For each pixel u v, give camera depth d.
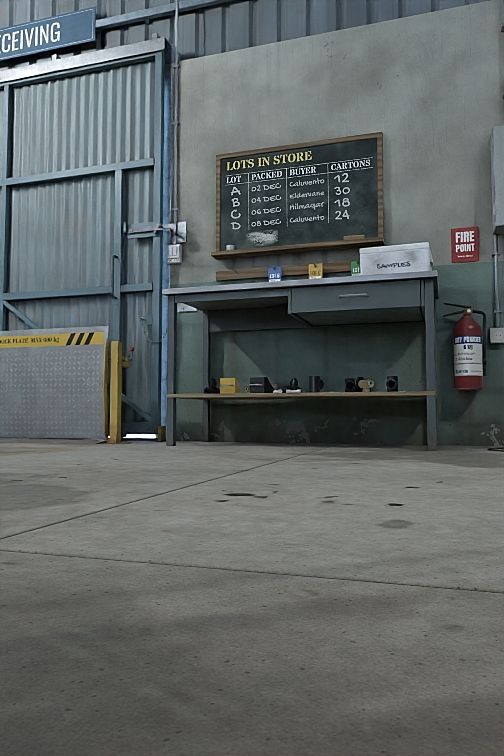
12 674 0.412
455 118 3.567
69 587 0.619
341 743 0.326
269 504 1.188
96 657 0.441
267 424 3.807
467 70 3.562
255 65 3.980
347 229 3.703
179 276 4.058
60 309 4.287
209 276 3.990
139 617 0.527
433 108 3.610
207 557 0.748
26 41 4.634
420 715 0.356
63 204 4.314
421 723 0.347
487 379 3.426
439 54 3.618
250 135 3.961
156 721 0.349
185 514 1.069
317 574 0.670
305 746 0.323
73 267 4.259
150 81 4.157
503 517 1.041
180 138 4.118
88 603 0.566
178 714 0.357
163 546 0.810
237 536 0.877
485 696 0.381
